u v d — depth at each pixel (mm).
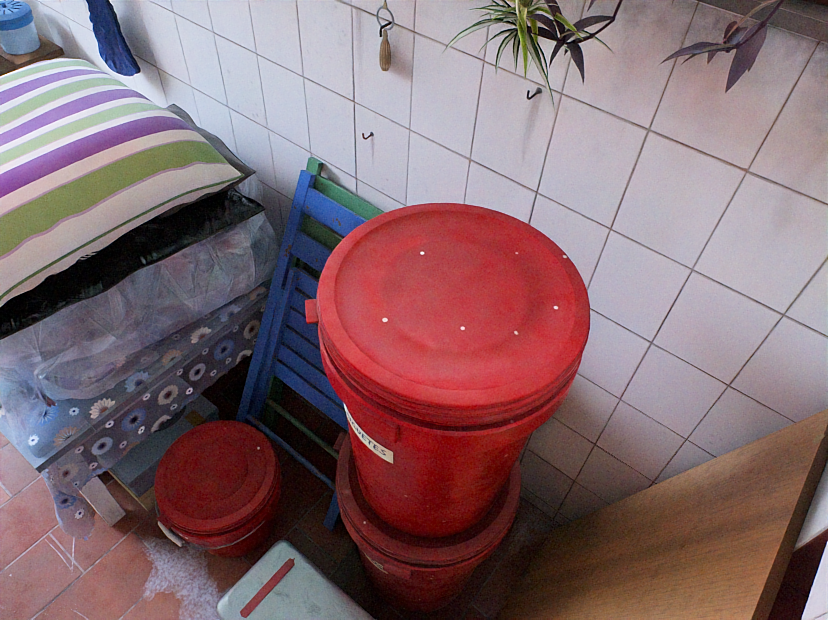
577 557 1471
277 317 1694
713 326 1083
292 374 1745
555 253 975
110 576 1696
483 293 919
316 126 1463
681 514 1163
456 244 986
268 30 1370
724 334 1078
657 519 1240
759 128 844
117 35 1696
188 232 1423
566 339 863
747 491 1016
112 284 1326
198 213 1455
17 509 1803
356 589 1704
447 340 859
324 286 906
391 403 823
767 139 846
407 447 935
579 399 1441
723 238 973
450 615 1672
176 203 1285
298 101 1452
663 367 1214
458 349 848
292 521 1819
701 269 1030
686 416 1253
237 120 1667
